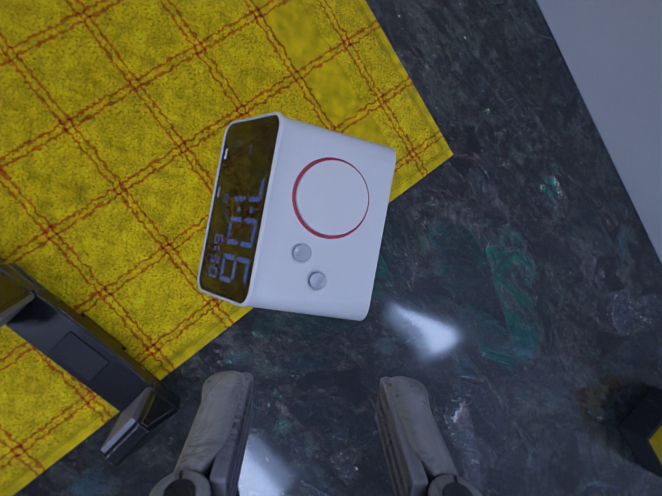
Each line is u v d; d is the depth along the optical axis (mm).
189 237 304
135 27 286
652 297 466
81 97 278
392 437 104
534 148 404
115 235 289
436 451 97
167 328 302
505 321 403
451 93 372
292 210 245
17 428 276
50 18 271
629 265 452
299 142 244
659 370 475
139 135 290
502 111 390
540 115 404
